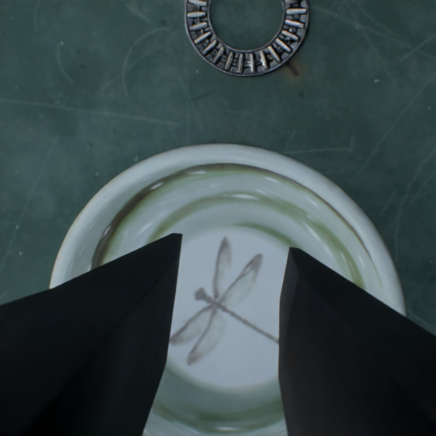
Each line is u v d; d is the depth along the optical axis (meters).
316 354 0.110
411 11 0.242
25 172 0.266
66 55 0.259
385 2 0.243
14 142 0.265
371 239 0.229
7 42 0.261
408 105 0.246
